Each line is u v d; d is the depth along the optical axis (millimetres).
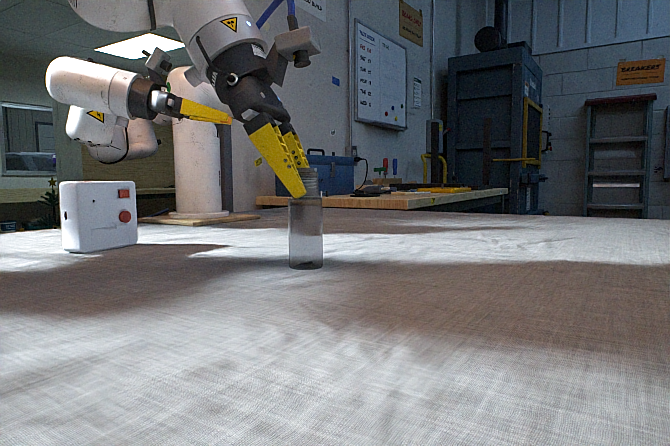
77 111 771
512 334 253
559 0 4154
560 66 4194
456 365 212
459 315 289
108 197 571
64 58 710
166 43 5647
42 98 6440
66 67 699
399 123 3121
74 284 385
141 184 3864
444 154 3959
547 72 4257
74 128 772
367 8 2703
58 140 3603
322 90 2340
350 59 2511
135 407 176
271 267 450
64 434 158
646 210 3783
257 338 251
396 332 258
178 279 400
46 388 193
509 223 847
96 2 394
